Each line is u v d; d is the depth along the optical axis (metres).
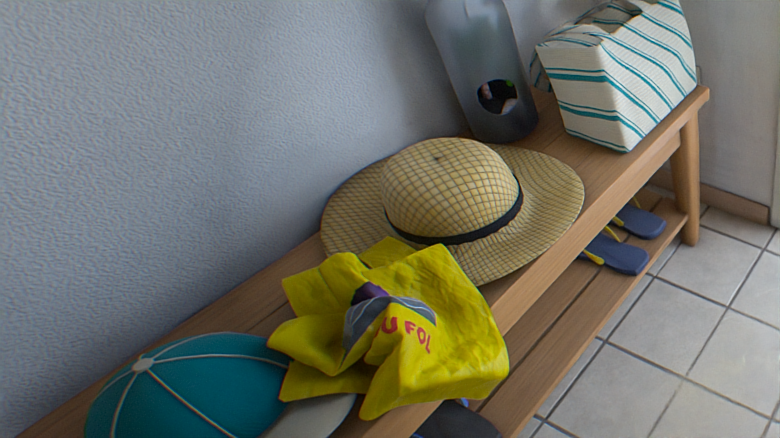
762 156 1.342
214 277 0.733
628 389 1.135
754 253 1.408
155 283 0.680
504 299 0.751
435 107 0.952
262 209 0.757
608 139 0.954
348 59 0.794
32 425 0.605
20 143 0.548
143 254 0.660
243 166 0.720
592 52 0.840
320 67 0.764
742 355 1.201
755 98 1.234
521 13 1.058
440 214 0.742
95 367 0.657
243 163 0.719
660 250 1.252
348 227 0.802
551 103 1.066
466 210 0.753
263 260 0.780
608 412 1.099
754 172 1.390
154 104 0.625
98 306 0.641
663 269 1.360
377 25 0.815
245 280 0.768
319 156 0.802
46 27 0.538
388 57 0.847
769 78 1.182
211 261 0.724
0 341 0.581
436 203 0.734
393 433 0.690
